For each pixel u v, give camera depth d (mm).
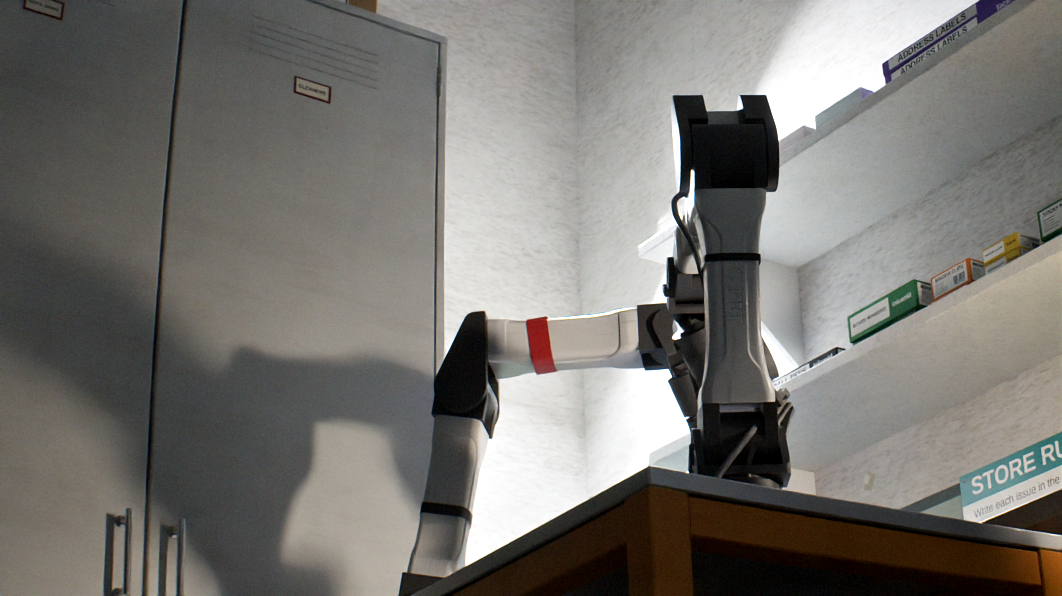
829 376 2606
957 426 2727
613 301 3494
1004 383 2678
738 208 1755
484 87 3637
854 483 2865
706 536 1426
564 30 3836
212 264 2497
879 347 2532
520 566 1538
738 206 1756
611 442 3386
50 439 2232
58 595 2153
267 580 2358
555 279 3561
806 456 2876
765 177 1763
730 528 1443
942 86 2635
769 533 1464
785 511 1489
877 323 2627
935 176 2863
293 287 2570
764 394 1715
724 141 1767
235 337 2476
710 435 1696
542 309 3512
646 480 1415
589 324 2280
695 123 1801
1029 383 2640
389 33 2864
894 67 2668
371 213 2709
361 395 2573
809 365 2724
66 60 2464
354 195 2702
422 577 2129
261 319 2515
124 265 2404
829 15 3209
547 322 2281
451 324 3361
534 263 3544
